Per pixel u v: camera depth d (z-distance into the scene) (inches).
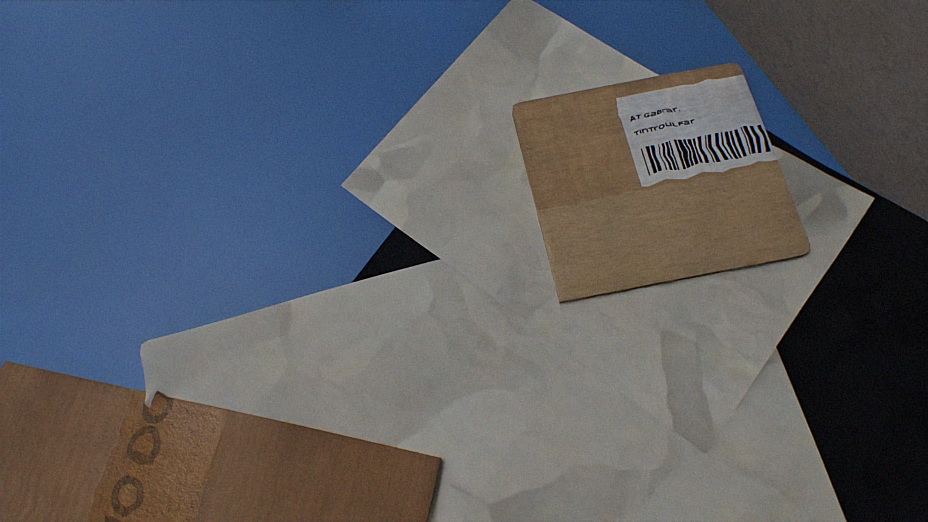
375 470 11.65
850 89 30.07
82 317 13.06
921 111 27.32
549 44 14.44
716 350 12.14
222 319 12.89
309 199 13.61
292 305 12.87
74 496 11.82
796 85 32.96
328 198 13.60
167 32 15.13
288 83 14.53
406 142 13.89
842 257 12.61
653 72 14.09
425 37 14.72
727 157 13.24
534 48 14.43
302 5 15.17
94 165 14.13
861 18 27.70
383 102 14.25
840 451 11.51
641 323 12.37
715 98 13.70
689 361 12.10
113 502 11.74
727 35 14.34
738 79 13.83
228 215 13.59
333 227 13.39
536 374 12.19
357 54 14.67
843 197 12.93
